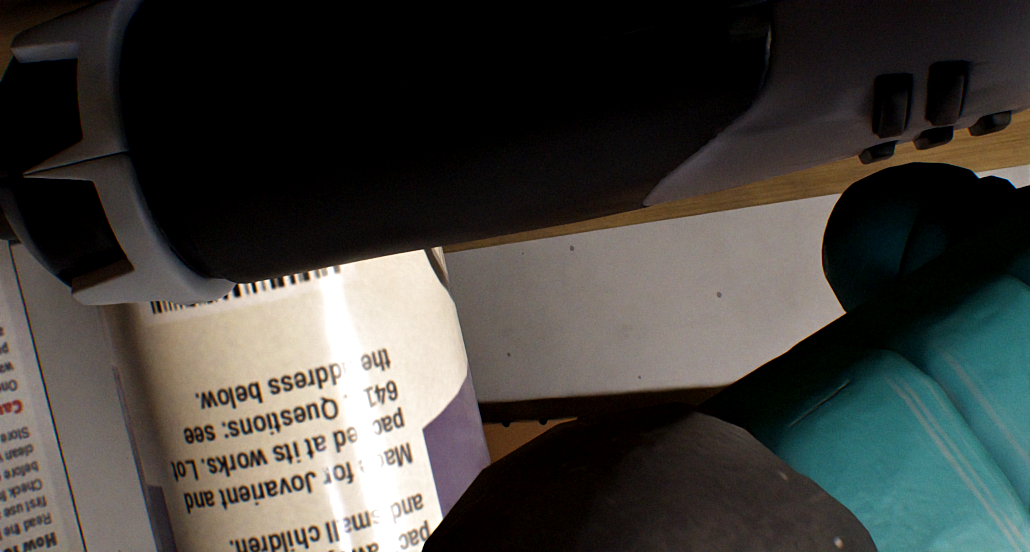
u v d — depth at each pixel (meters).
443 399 0.288
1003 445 0.071
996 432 0.071
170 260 0.172
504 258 0.920
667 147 0.157
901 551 0.068
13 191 0.171
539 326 0.914
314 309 0.274
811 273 0.804
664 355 0.867
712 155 0.159
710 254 0.837
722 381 0.848
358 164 0.163
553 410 0.920
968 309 0.074
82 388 1.182
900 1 0.149
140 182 0.169
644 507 0.066
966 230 0.129
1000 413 0.071
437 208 0.166
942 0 0.149
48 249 0.173
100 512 1.199
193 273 0.177
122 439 1.166
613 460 0.068
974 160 0.716
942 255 0.083
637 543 0.065
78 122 0.170
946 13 0.149
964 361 0.072
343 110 0.161
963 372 0.072
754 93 0.153
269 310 0.273
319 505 0.276
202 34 0.167
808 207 0.797
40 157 0.171
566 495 0.067
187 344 0.275
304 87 0.162
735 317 0.835
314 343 0.274
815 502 0.067
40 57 0.173
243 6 0.167
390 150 0.162
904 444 0.070
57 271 0.176
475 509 0.070
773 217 0.810
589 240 0.881
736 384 0.078
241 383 0.274
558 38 0.154
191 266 0.176
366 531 0.277
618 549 0.065
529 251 0.908
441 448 0.286
